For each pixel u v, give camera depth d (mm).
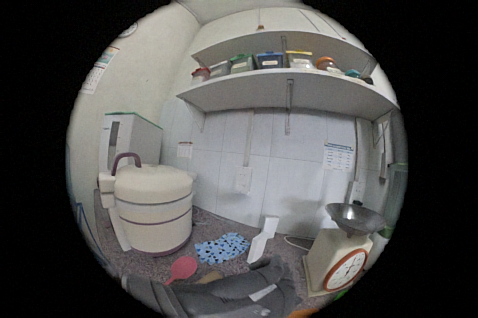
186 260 225
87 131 265
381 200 212
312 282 131
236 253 282
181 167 682
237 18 581
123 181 162
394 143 168
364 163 286
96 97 258
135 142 389
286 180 434
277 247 331
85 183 266
